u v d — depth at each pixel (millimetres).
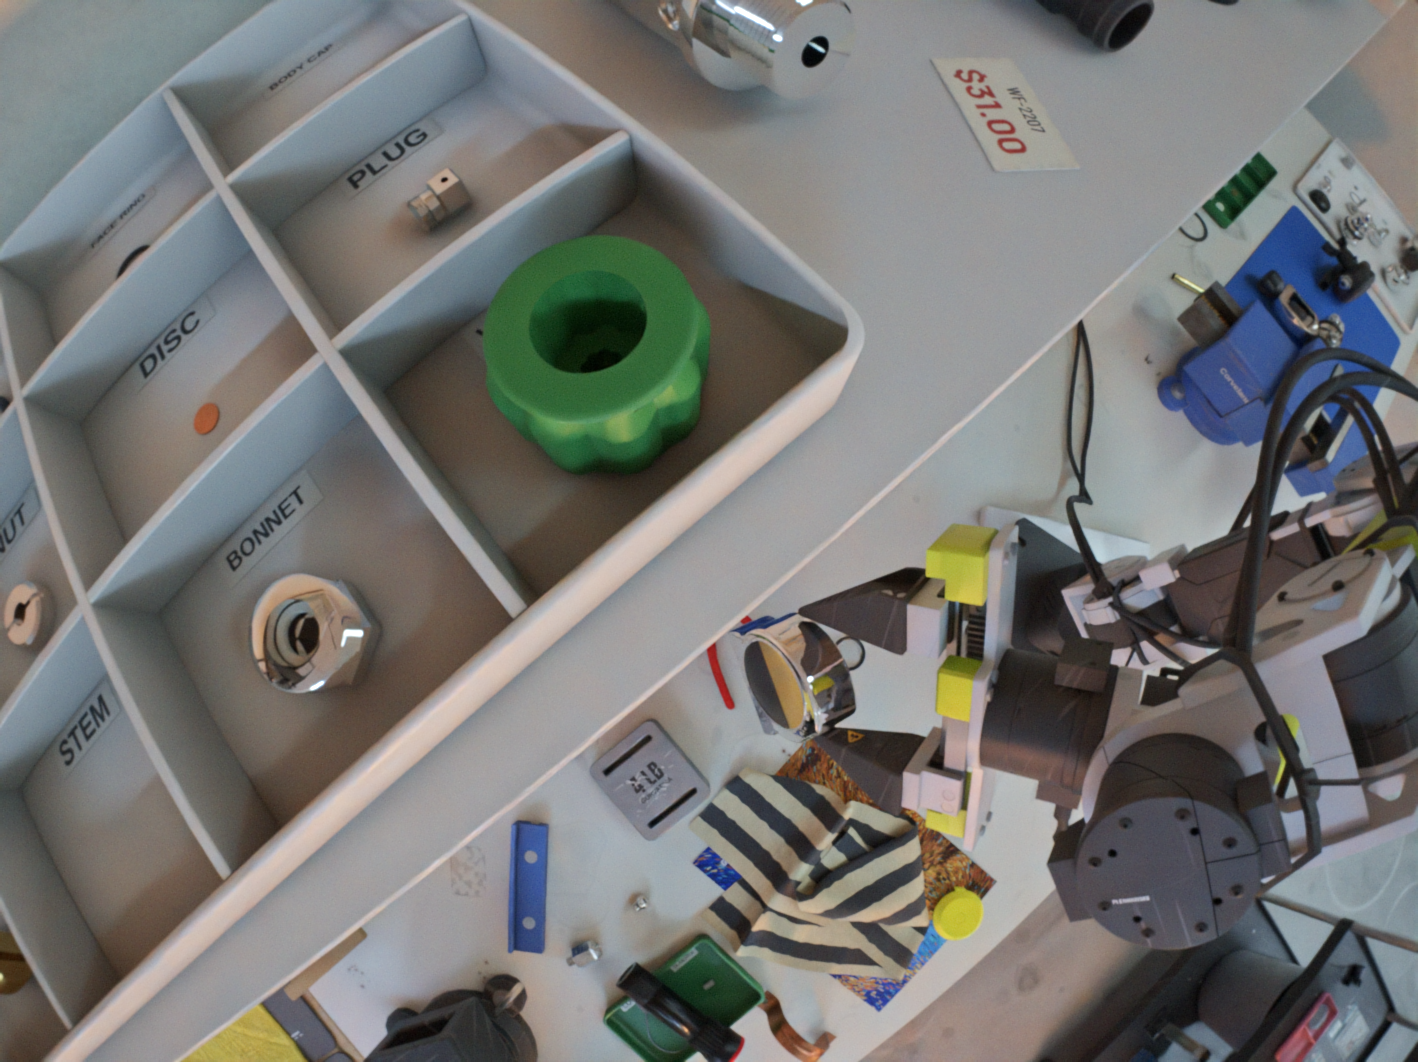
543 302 99
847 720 566
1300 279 655
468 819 116
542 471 124
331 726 115
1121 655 422
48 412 115
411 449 107
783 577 124
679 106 145
